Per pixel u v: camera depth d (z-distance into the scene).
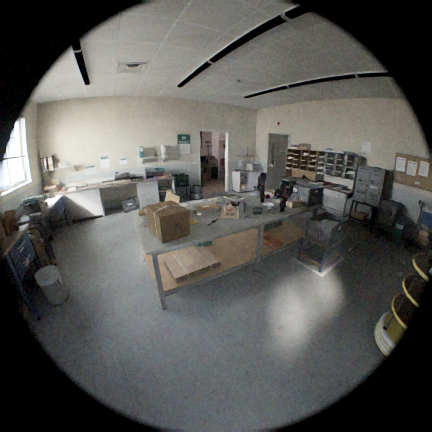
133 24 1.357
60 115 3.375
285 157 5.633
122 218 4.202
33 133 2.929
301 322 1.626
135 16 1.223
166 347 1.394
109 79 2.830
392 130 2.870
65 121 3.496
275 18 1.282
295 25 1.386
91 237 3.241
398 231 2.864
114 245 3.012
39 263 1.785
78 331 1.384
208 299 1.975
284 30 1.526
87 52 1.682
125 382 1.036
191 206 2.599
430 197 2.407
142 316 1.696
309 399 0.912
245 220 2.136
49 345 1.135
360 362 1.088
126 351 1.302
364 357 1.120
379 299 1.729
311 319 1.646
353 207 4.091
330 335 1.430
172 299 1.955
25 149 2.625
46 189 3.407
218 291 2.097
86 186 4.032
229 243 2.765
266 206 2.364
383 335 1.120
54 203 2.853
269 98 4.702
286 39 1.715
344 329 1.460
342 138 3.986
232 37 1.804
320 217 2.683
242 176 6.445
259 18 1.363
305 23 1.308
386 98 2.757
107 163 4.400
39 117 3.080
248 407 0.923
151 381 1.084
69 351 1.156
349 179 3.771
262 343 1.444
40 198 2.364
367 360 1.082
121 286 2.086
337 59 1.921
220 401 0.975
